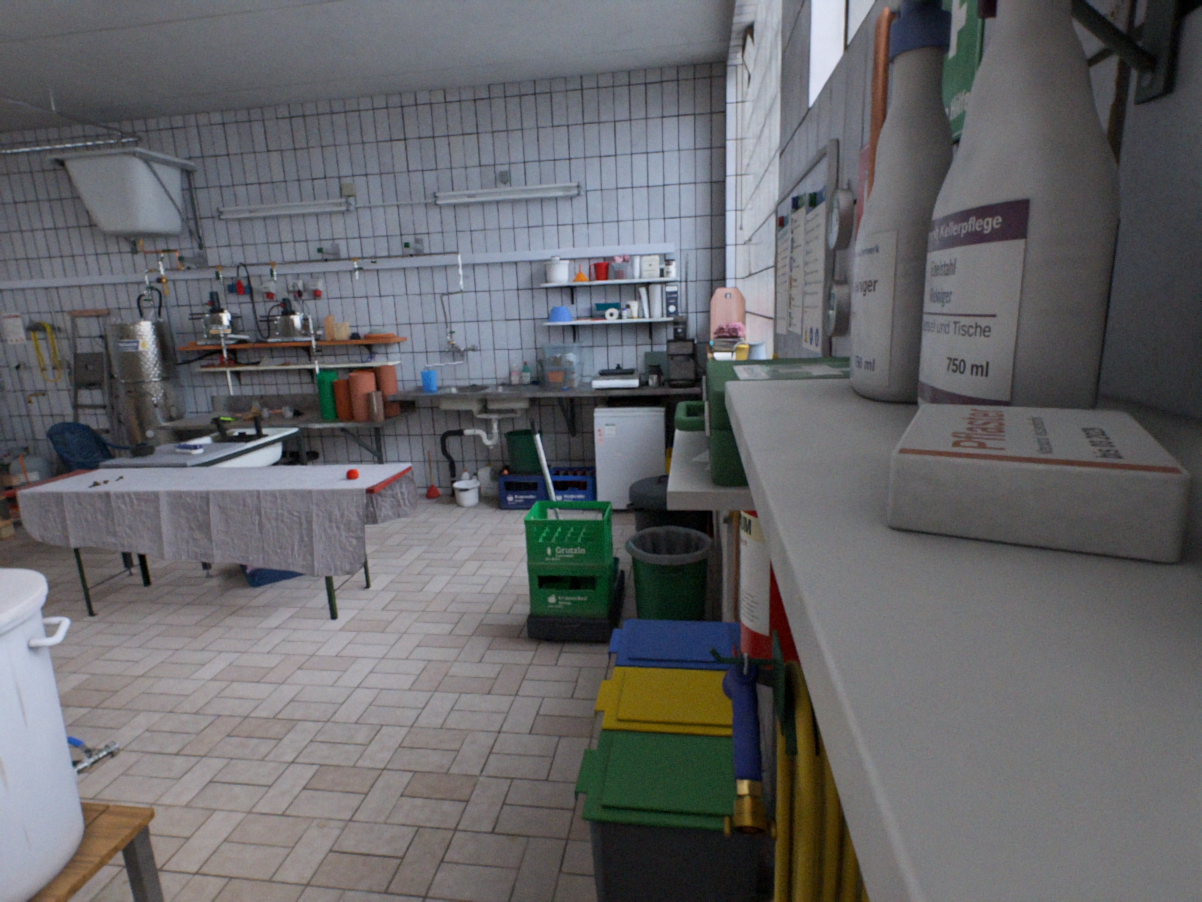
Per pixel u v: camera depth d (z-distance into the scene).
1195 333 0.322
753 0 3.703
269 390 6.099
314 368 5.982
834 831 0.678
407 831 2.140
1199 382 0.319
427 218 5.520
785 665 0.801
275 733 2.673
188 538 3.587
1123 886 0.074
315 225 5.677
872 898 0.091
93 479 3.861
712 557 4.280
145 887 1.705
